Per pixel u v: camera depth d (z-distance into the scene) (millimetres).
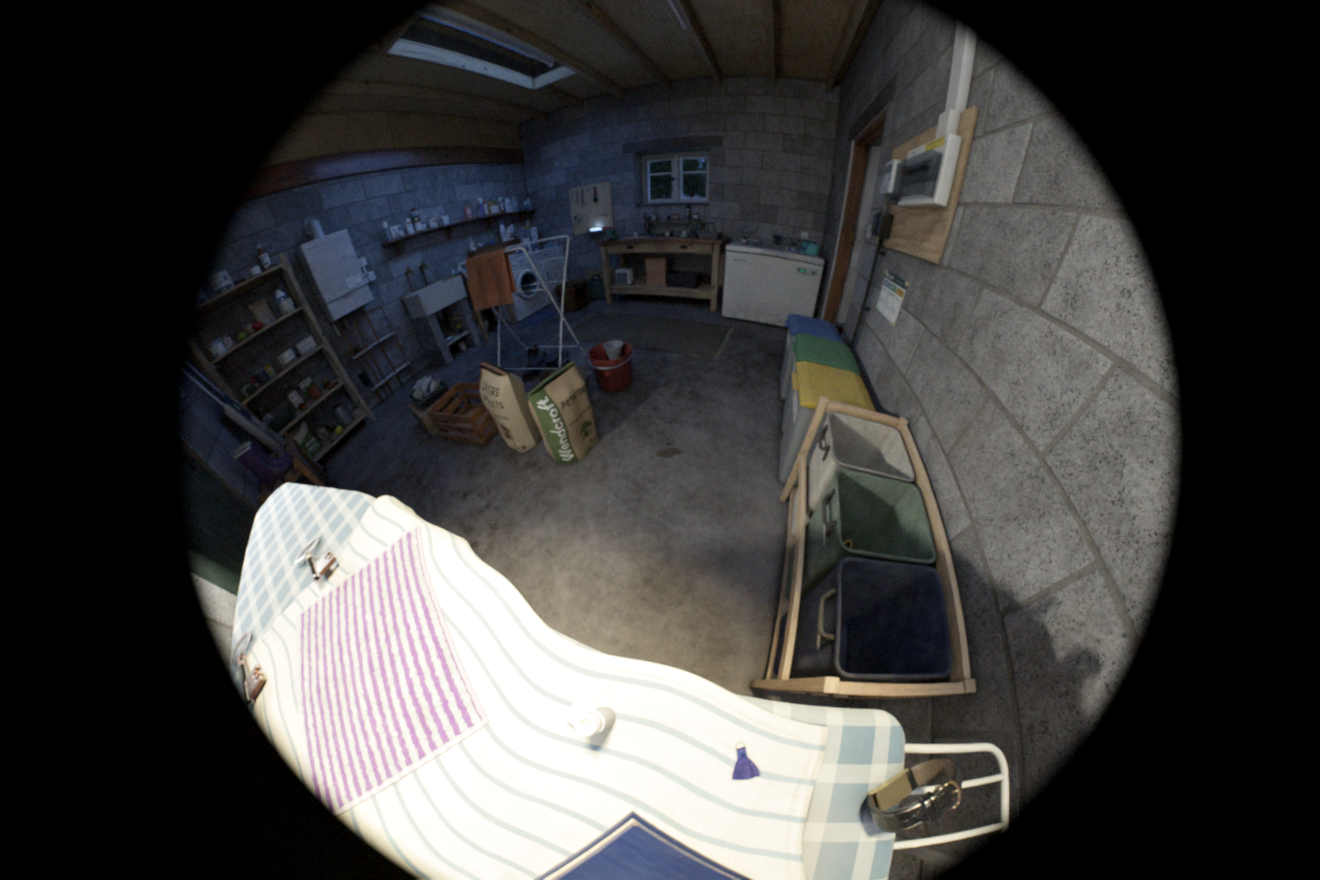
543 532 1182
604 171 2675
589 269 3768
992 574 335
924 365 747
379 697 113
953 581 421
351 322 1543
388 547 223
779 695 706
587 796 101
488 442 1600
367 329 1732
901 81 504
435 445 1590
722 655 829
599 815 92
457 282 2251
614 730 140
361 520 242
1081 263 153
